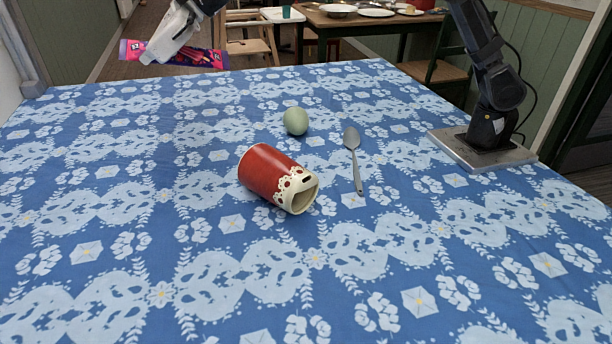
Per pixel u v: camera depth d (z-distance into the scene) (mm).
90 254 498
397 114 879
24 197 598
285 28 5218
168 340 397
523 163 693
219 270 478
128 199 598
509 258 502
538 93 2072
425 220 565
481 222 563
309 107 906
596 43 1747
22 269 475
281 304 437
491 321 422
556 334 409
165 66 3783
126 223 550
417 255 505
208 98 944
